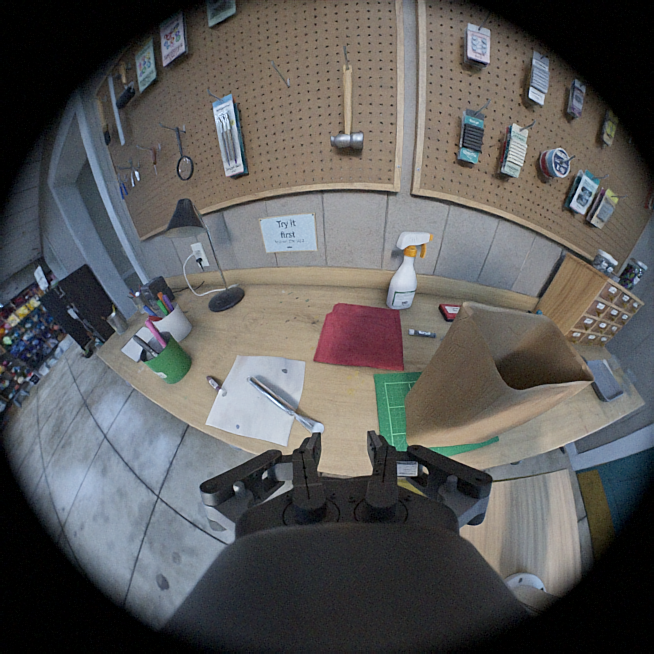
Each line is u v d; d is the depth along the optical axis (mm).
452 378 147
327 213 451
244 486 58
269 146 299
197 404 278
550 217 240
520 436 189
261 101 202
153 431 852
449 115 188
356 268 539
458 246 438
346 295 547
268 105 213
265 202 441
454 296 531
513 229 336
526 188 226
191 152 282
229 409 277
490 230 369
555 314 349
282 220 474
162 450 764
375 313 473
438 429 151
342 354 370
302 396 305
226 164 306
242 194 400
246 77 143
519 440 184
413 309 487
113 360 341
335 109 223
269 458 83
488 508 113
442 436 156
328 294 555
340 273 556
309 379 332
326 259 566
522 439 183
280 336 422
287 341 409
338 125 254
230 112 197
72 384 891
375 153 296
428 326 431
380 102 197
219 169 337
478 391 101
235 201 413
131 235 513
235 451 877
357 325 436
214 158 310
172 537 345
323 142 290
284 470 85
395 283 433
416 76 134
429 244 460
